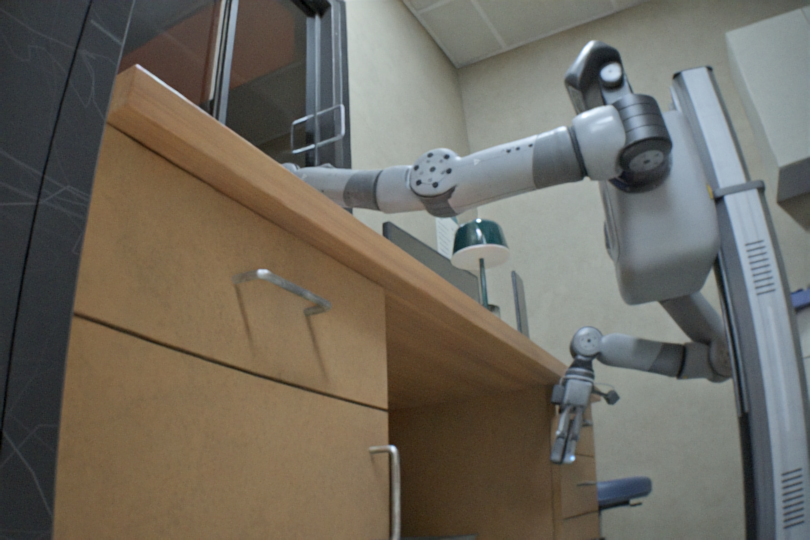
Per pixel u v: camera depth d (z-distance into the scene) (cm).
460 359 108.6
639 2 277.0
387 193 107.8
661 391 207.7
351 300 69.7
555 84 290.4
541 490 121.6
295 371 58.0
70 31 13.5
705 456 186.1
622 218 96.9
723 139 99.8
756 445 76.0
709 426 190.2
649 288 101.0
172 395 45.1
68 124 12.9
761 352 80.6
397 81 250.8
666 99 252.5
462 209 103.4
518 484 125.3
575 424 111.2
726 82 236.6
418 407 147.7
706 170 100.4
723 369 106.3
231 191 57.0
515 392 135.4
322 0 216.3
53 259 11.6
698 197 90.8
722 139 99.9
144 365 43.9
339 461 59.4
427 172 104.1
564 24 296.2
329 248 67.3
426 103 271.7
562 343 240.3
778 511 67.7
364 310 71.4
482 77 317.5
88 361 40.0
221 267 53.9
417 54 281.4
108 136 47.3
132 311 44.5
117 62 14.6
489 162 98.9
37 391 10.4
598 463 210.3
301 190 61.8
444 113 288.3
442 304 82.8
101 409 39.6
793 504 66.9
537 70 299.5
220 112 157.1
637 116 87.7
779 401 75.7
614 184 97.8
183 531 41.4
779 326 80.8
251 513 47.5
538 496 121.4
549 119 285.2
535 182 96.5
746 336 84.1
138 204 48.1
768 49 198.8
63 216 12.1
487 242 131.7
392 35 262.0
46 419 10.4
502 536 121.6
